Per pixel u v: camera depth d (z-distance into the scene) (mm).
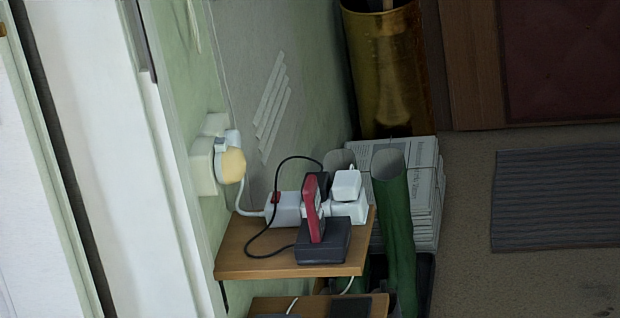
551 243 2955
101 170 1986
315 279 2875
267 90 2526
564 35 3236
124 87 1899
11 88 1871
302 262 2088
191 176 2037
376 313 2266
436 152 3150
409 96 3204
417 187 3003
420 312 2800
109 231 2046
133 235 2043
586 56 3256
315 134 2954
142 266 2074
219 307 2146
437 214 3089
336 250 2063
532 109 3365
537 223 3036
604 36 3225
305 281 2779
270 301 2345
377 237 2999
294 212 2173
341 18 3328
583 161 3229
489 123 3418
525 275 2881
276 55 2624
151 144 1946
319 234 2079
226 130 2128
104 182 1997
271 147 2519
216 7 2226
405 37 3128
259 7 2511
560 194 3122
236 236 2196
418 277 2885
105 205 2020
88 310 2097
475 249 2994
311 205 2048
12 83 1871
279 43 2654
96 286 2241
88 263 2216
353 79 3251
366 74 3185
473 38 3295
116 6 1831
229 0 2307
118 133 1944
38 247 2024
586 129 3364
